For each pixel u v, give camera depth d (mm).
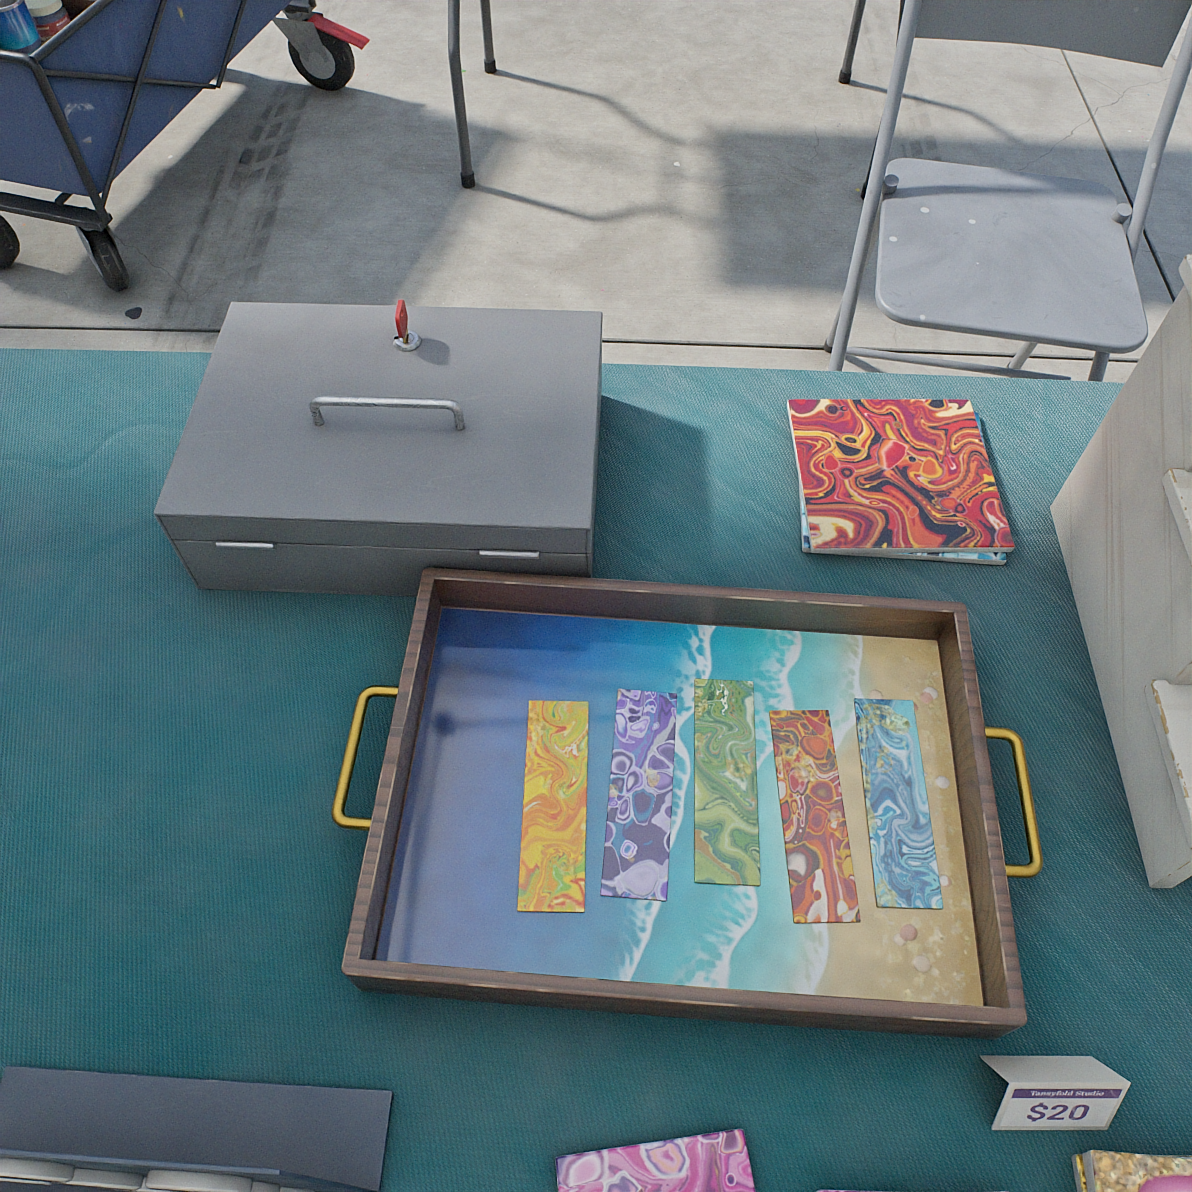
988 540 731
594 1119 532
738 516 762
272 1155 518
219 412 698
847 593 723
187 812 628
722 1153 516
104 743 654
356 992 568
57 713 666
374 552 675
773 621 688
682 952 573
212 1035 554
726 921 583
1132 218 1416
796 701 664
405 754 621
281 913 593
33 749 651
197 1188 358
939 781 632
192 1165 346
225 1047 551
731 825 613
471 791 627
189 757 649
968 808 608
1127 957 580
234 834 620
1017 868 576
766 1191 513
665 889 591
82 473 784
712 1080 543
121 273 1938
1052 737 659
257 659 690
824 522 739
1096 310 1324
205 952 580
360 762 648
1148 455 624
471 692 666
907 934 578
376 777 642
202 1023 558
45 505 766
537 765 635
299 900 597
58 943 581
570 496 657
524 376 719
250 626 705
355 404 672
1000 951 541
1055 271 1368
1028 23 1371
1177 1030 557
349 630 704
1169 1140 525
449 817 618
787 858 602
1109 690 663
